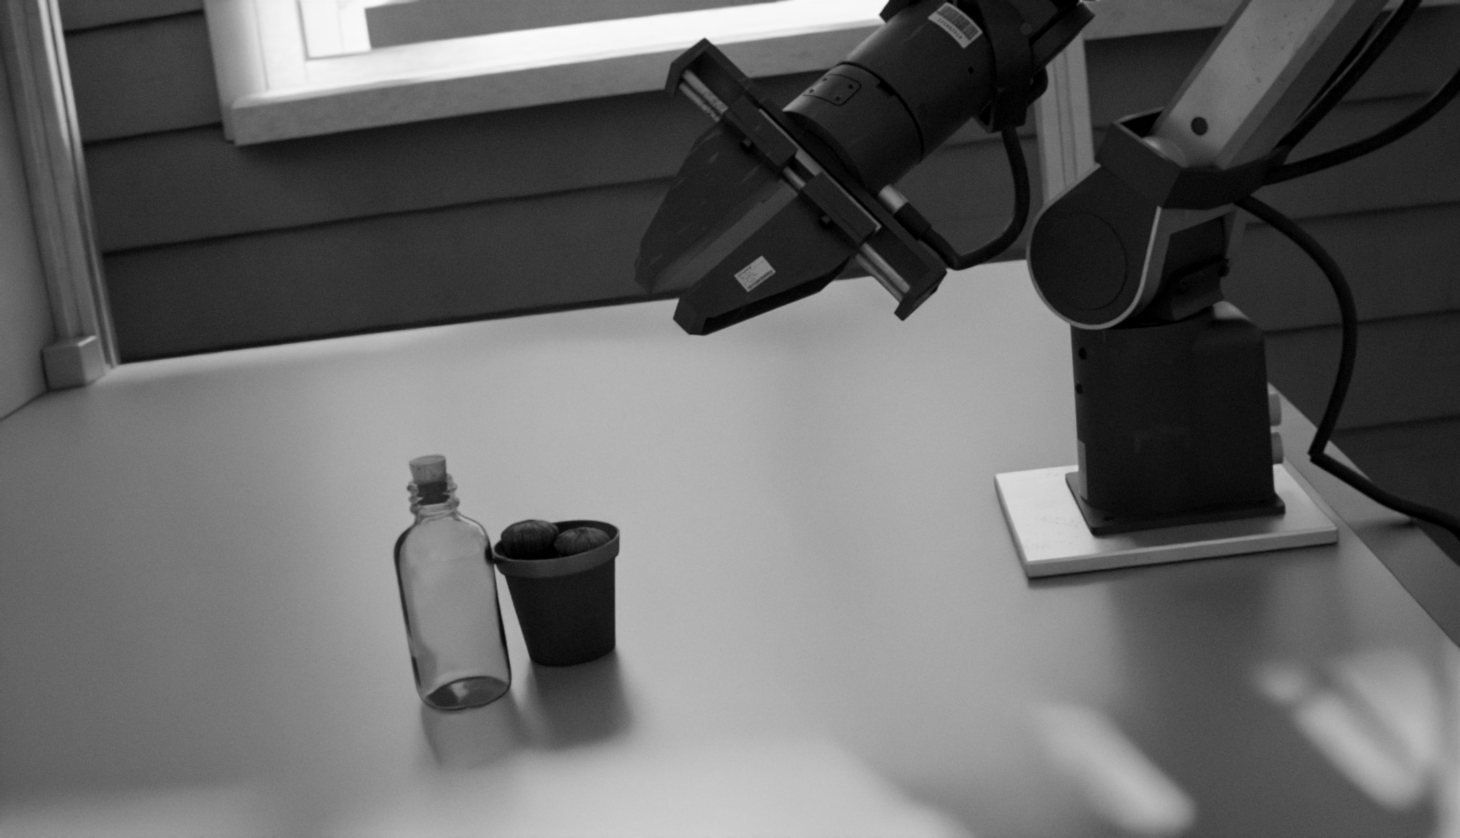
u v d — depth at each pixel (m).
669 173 1.937
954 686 0.718
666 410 1.210
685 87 0.832
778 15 1.901
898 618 0.796
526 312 1.984
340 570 0.960
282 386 1.441
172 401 1.439
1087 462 0.866
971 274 1.538
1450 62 1.906
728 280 0.788
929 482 0.984
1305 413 1.998
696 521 0.968
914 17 0.831
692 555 0.914
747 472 1.045
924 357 1.266
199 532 1.062
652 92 1.926
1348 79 0.809
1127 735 0.654
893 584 0.838
